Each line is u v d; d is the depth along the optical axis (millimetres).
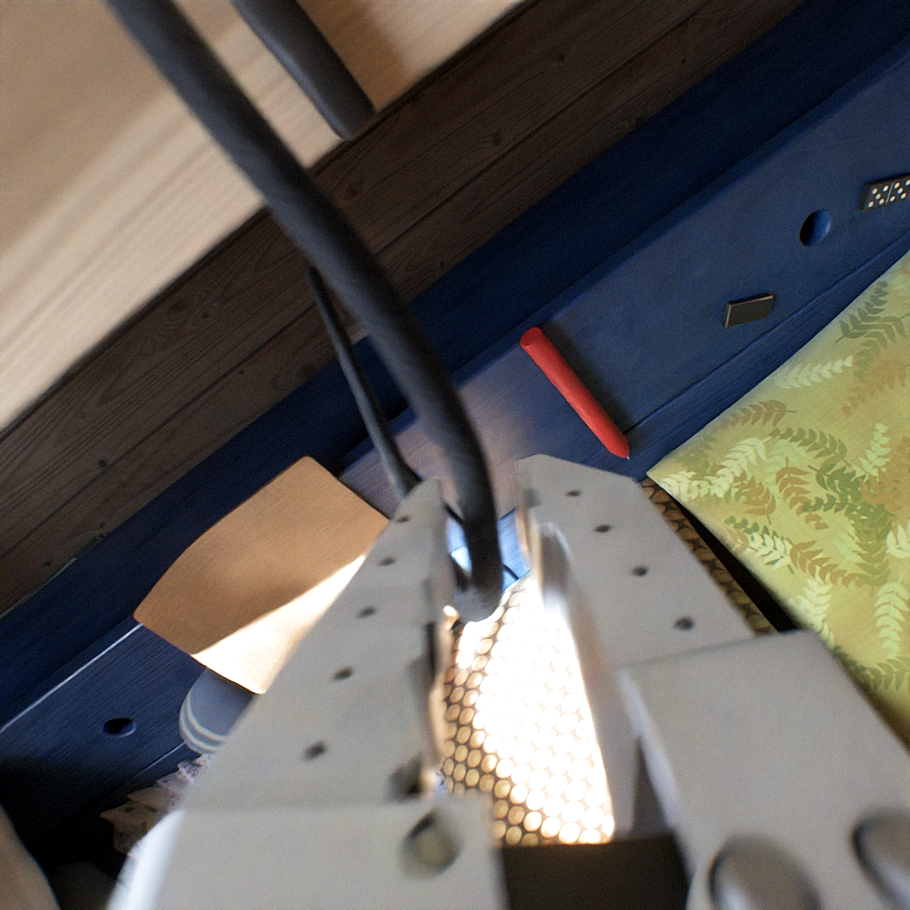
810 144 556
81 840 840
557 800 601
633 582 82
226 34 143
